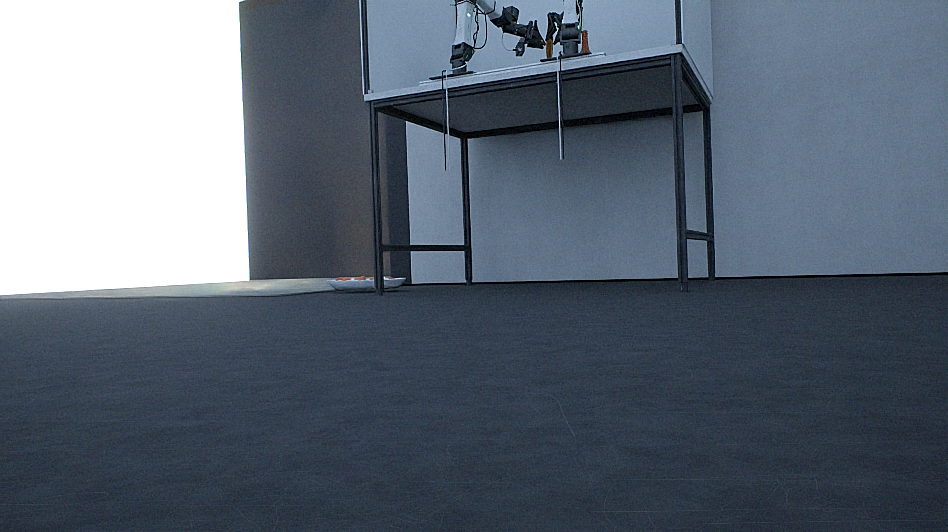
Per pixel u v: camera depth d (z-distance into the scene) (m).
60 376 0.969
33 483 0.473
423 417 0.632
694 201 3.554
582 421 0.595
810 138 3.326
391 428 0.594
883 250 3.212
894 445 0.490
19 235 5.468
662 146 3.614
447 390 0.760
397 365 0.959
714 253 3.393
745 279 3.416
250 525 0.382
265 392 0.788
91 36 6.088
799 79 3.340
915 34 3.140
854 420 0.565
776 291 2.345
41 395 0.820
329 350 1.156
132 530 0.381
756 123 3.424
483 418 0.619
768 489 0.410
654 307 1.835
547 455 0.496
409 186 4.244
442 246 3.637
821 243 3.318
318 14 7.301
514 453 0.504
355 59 7.123
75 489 0.457
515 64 3.832
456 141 4.105
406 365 0.956
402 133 4.255
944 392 0.659
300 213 7.459
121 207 6.313
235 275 7.590
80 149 5.962
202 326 1.742
